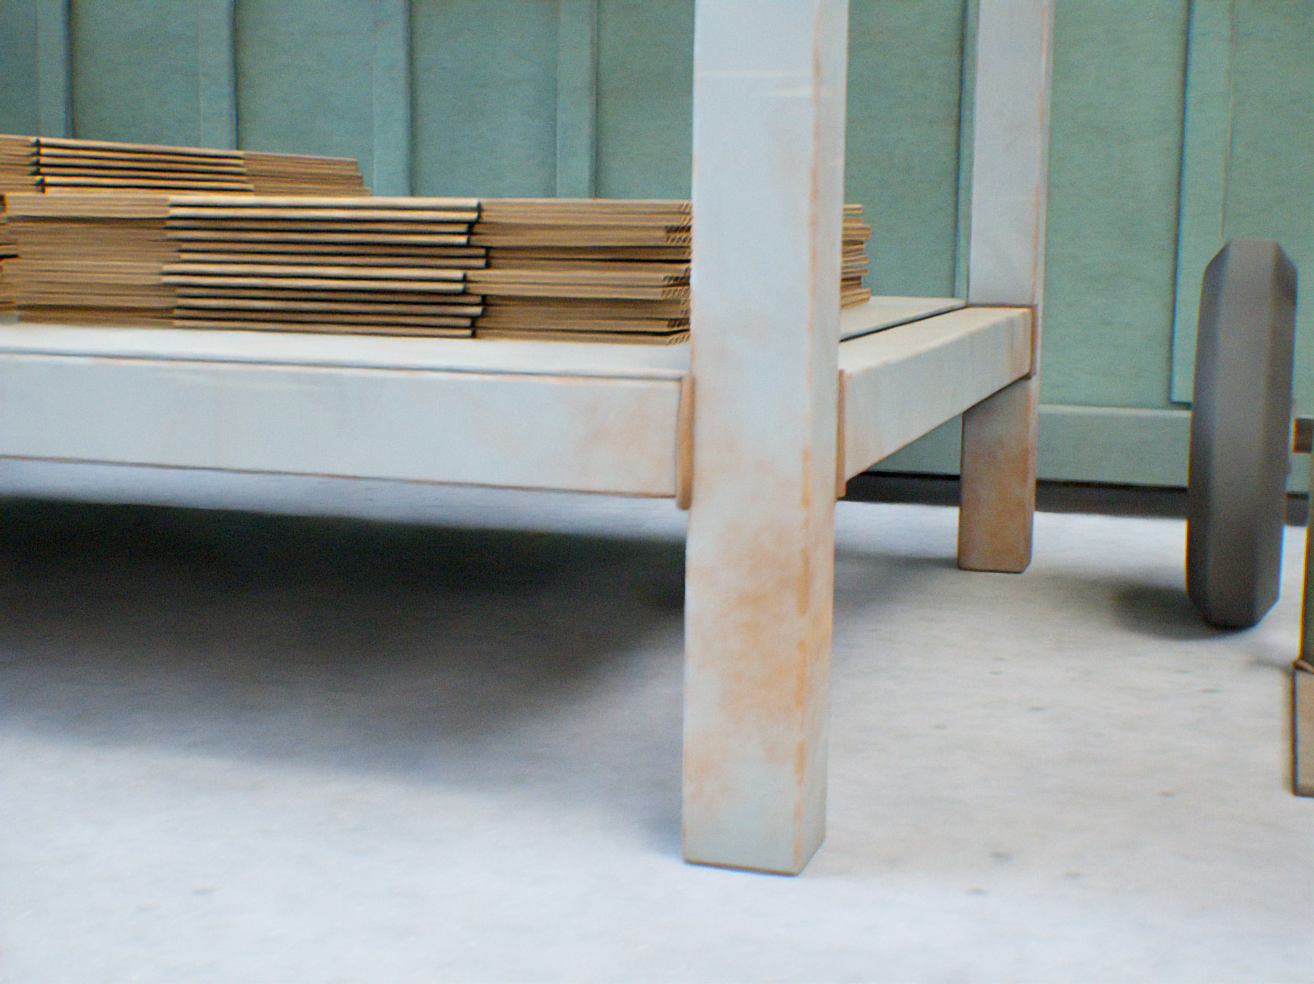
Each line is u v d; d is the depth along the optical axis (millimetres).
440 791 703
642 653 927
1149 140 1359
